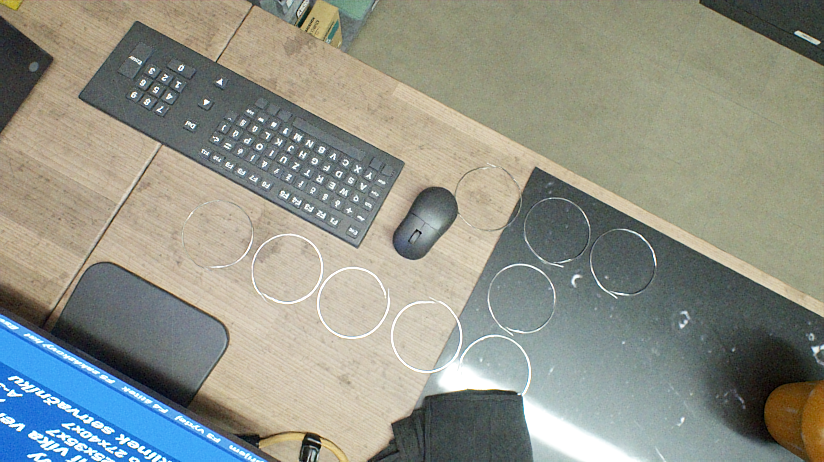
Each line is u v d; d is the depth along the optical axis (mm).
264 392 681
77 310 672
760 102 1802
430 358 700
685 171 1745
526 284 720
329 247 717
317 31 1408
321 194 707
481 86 1756
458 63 1765
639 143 1753
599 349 711
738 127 1782
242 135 719
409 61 1757
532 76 1772
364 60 1748
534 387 698
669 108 1780
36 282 688
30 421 406
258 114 725
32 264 692
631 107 1773
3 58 654
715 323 726
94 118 729
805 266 1712
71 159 718
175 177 722
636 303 724
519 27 1800
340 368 691
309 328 698
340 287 709
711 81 1805
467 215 735
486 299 714
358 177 720
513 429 662
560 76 1778
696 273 736
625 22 1825
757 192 1746
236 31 769
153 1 763
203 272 702
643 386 706
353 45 1755
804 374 721
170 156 726
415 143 749
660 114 1774
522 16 1807
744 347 722
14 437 379
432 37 1776
